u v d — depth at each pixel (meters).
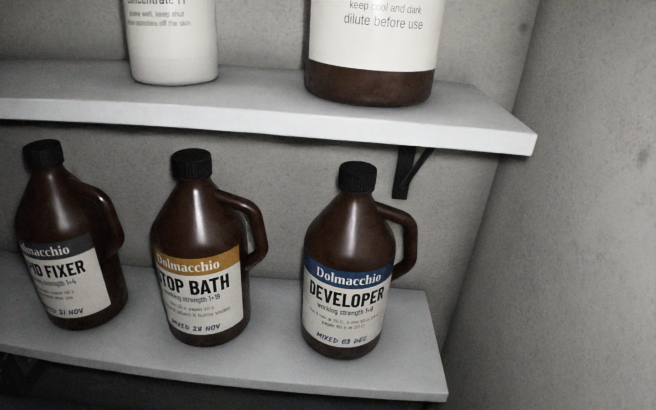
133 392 0.814
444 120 0.329
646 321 0.250
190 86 0.374
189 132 0.537
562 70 0.385
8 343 0.483
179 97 0.336
